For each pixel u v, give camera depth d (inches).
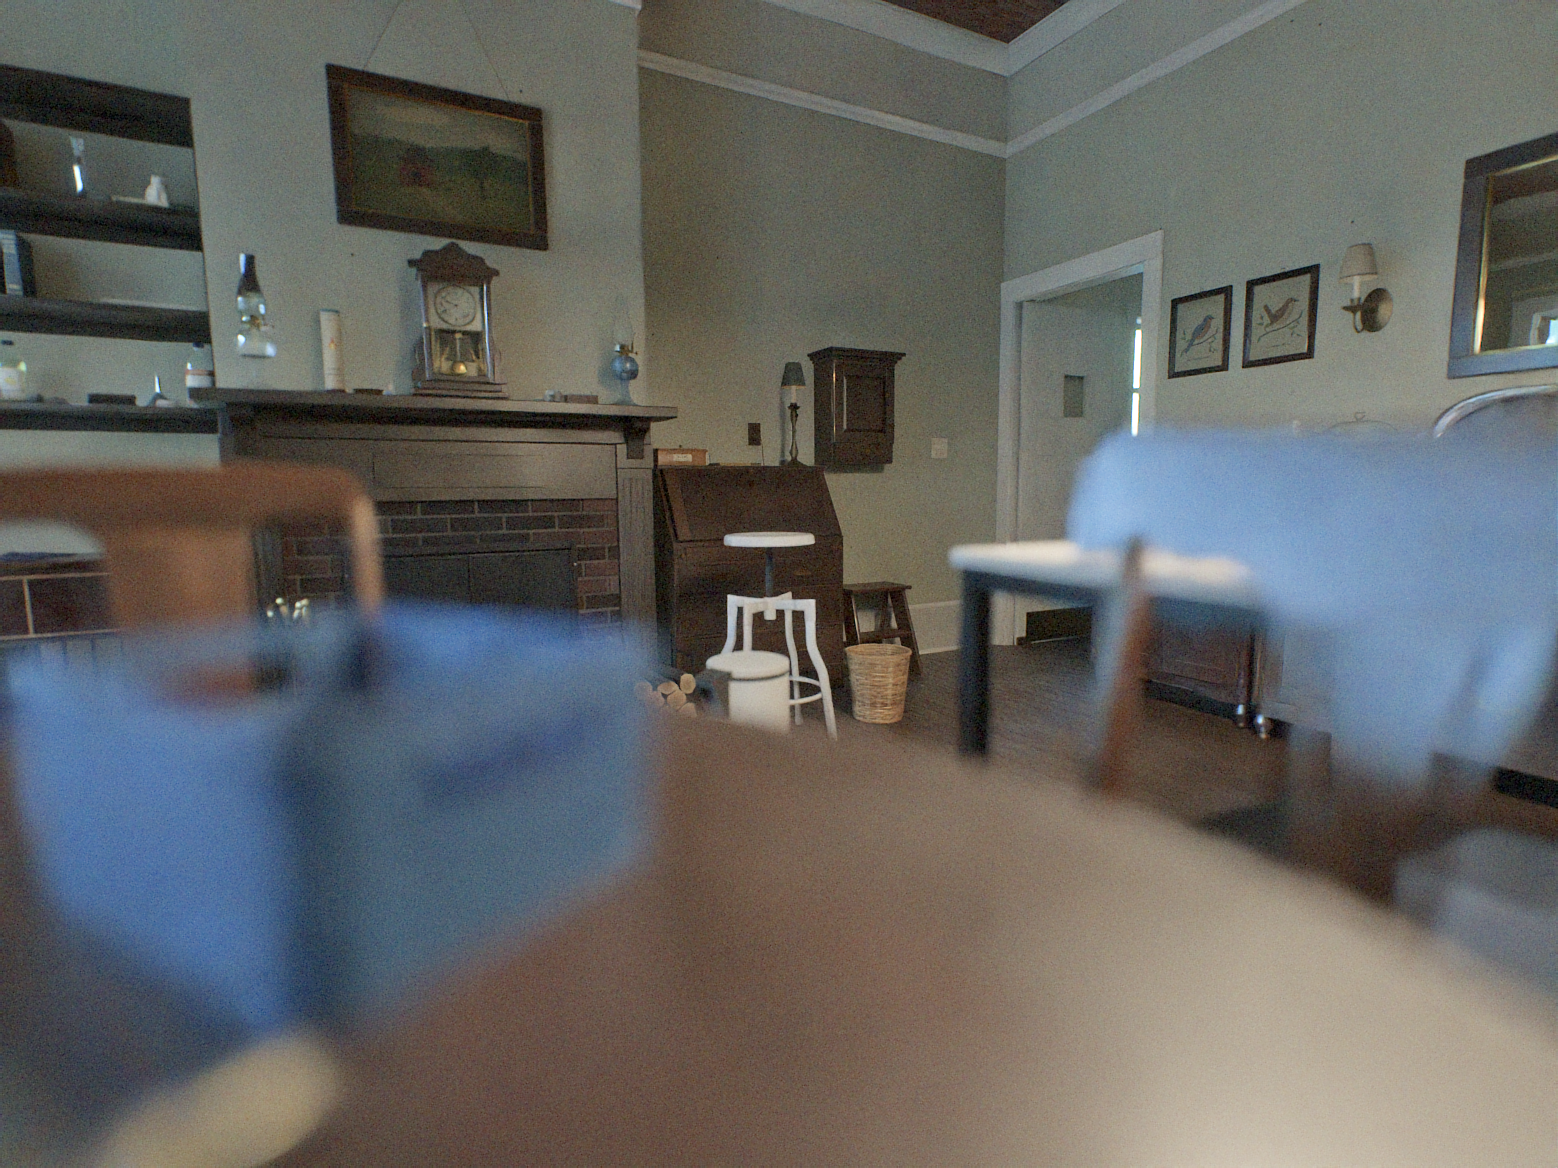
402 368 113.57
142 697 32.40
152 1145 8.57
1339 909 22.03
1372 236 117.72
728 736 24.93
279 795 10.57
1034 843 17.16
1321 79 122.41
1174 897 14.84
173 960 12.94
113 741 12.88
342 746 10.75
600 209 124.40
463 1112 9.85
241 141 102.27
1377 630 21.84
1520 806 92.24
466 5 112.83
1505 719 19.27
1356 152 118.86
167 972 12.83
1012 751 113.53
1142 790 98.35
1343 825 22.04
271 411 105.54
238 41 101.11
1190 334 143.91
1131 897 14.85
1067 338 186.44
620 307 127.40
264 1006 11.54
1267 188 130.58
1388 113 114.93
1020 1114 9.72
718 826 18.21
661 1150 9.25
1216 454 26.15
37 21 103.51
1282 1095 9.98
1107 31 155.41
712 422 153.62
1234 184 135.34
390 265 111.58
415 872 12.03
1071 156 164.95
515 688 13.30
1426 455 21.39
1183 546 26.54
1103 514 28.84
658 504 137.49
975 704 52.86
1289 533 24.01
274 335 106.00
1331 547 23.01
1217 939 13.44
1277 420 131.56
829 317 163.51
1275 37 127.96
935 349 177.05
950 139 172.40
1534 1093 9.97
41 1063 10.78
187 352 114.29
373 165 108.93
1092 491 29.27
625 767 16.09
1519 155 101.51
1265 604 34.70
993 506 189.74
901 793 20.08
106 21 106.67
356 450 110.80
